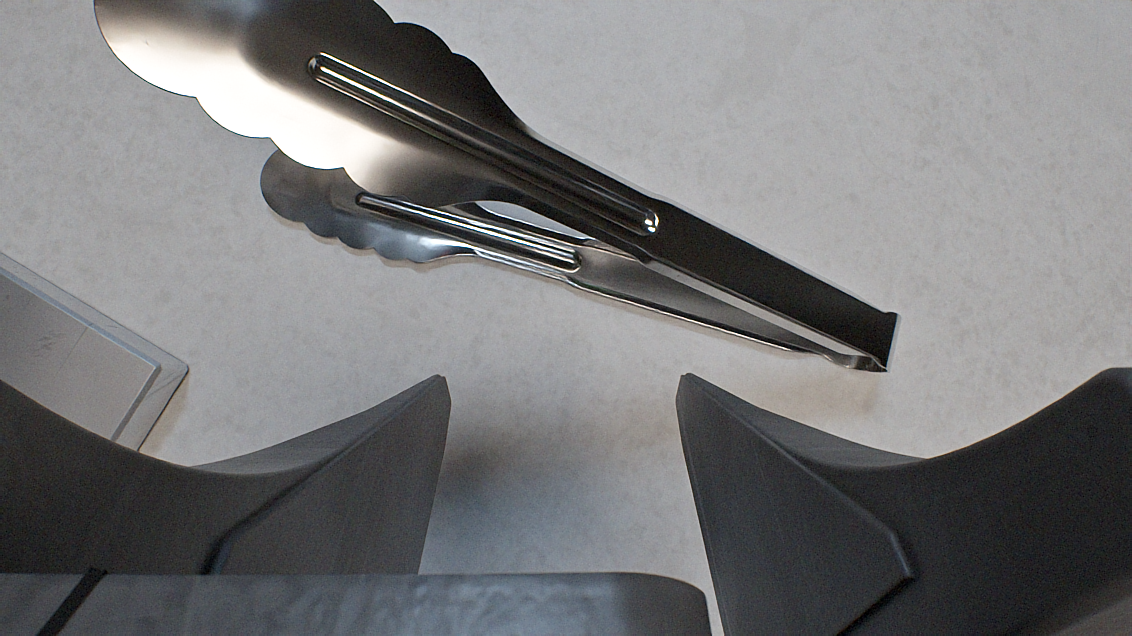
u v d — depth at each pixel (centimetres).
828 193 23.3
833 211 23.2
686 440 13.9
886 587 5.8
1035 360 23.0
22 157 21.8
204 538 5.3
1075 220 23.8
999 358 23.0
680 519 21.6
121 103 22.2
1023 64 24.4
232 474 5.8
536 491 21.5
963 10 24.6
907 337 22.8
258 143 22.3
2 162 21.7
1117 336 23.3
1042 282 23.4
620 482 21.7
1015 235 23.6
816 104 23.7
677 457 21.9
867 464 6.9
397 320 21.9
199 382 21.3
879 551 5.9
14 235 21.5
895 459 7.4
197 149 22.2
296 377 21.5
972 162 23.8
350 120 11.8
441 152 12.7
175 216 21.9
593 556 21.3
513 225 22.3
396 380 21.6
